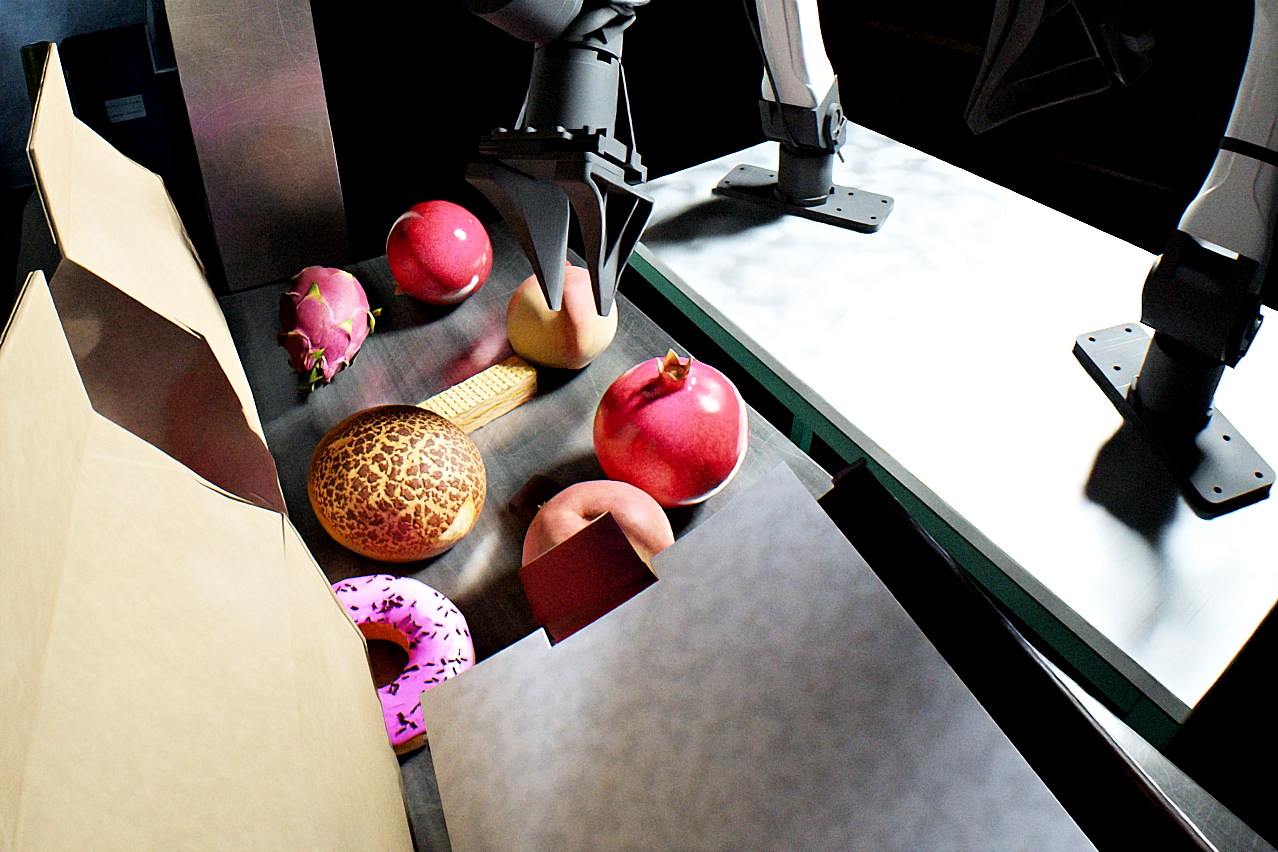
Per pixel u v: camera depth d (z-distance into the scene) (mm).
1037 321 494
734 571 189
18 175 3367
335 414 536
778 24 684
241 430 337
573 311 517
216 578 177
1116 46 261
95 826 92
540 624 215
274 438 518
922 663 129
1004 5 308
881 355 524
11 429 145
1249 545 230
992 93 317
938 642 163
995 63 313
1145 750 152
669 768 147
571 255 699
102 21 3362
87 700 118
